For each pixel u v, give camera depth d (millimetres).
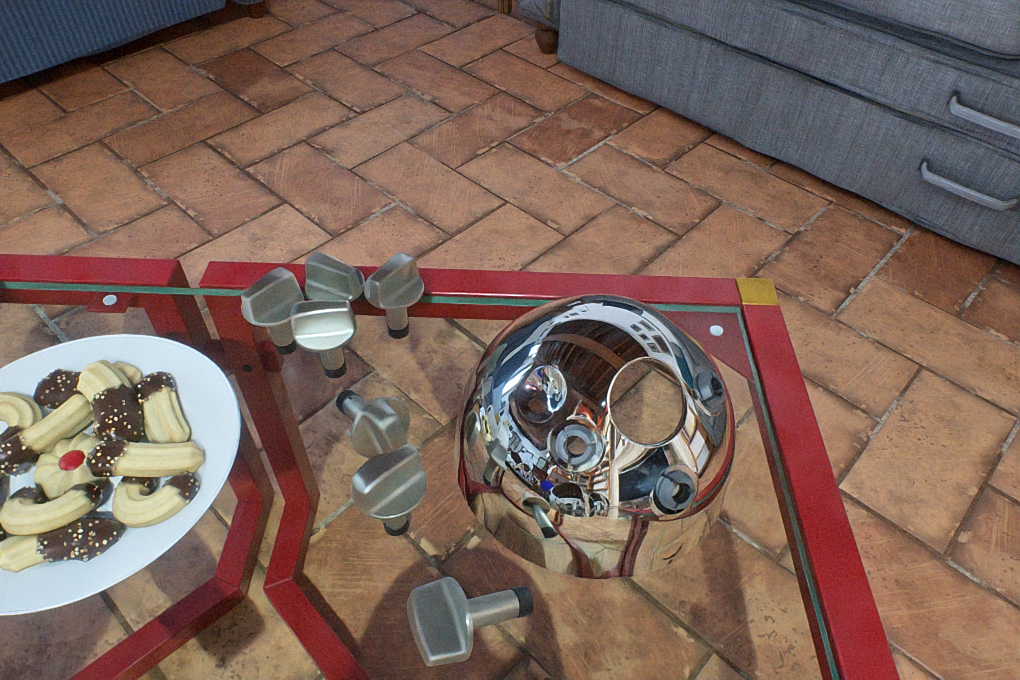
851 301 1117
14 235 1182
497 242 1194
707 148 1397
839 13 1142
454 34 1707
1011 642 766
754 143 1330
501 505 410
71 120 1420
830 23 1129
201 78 1542
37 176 1293
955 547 839
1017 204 1079
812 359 1033
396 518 393
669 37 1341
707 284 589
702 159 1371
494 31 1721
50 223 1205
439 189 1290
